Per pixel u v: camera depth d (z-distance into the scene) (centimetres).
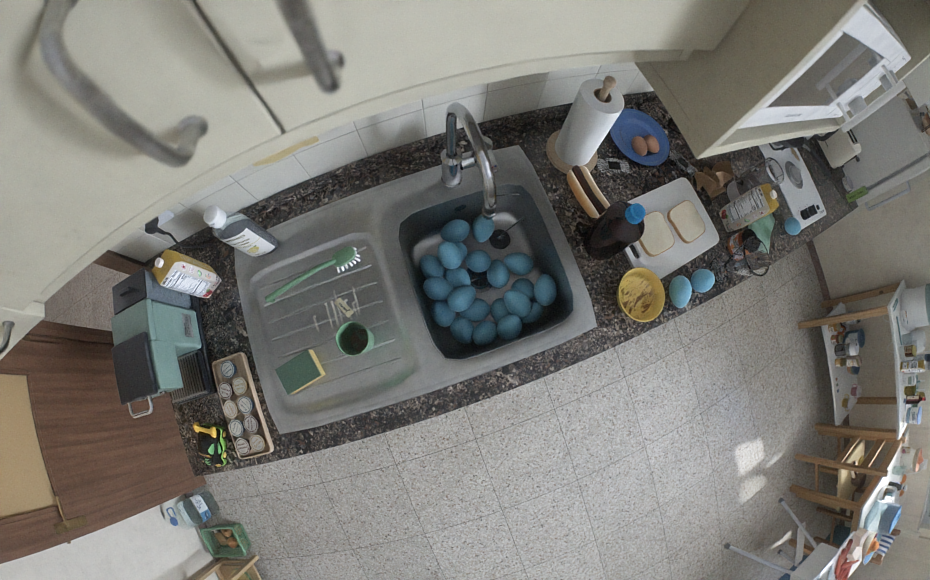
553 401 161.3
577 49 21.7
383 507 153.0
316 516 151.7
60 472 64.5
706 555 141.2
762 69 18.9
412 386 75.5
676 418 158.1
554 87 75.6
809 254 173.0
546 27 18.9
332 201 83.3
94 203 16.5
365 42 16.5
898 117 43.6
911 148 42.4
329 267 81.2
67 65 5.6
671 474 152.7
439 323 88.0
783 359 161.2
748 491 147.5
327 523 151.1
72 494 65.4
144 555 93.9
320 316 79.3
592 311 77.8
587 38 20.6
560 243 80.6
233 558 145.0
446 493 154.2
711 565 139.4
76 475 72.1
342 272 81.0
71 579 45.6
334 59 16.4
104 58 8.6
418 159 84.9
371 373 77.0
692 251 79.3
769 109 25.7
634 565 143.5
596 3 17.1
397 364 77.3
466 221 96.6
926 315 61.5
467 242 97.2
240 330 78.1
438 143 83.3
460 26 17.4
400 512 152.5
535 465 156.1
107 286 173.7
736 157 85.9
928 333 67.2
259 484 154.2
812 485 143.1
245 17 11.7
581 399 161.2
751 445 152.9
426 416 74.7
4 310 16.7
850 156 72.7
